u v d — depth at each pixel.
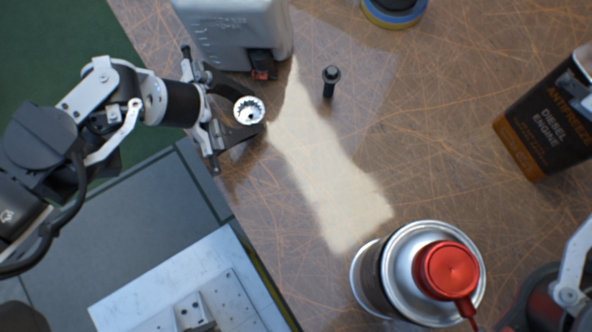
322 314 0.556
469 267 0.338
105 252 1.338
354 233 0.585
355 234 0.584
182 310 0.822
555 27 0.674
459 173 0.609
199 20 0.517
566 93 0.474
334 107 0.636
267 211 0.592
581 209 0.595
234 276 0.852
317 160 0.613
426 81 0.648
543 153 0.551
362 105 0.637
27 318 0.239
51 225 0.400
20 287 1.309
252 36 0.539
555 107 0.497
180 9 0.502
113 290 1.307
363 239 0.582
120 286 1.310
